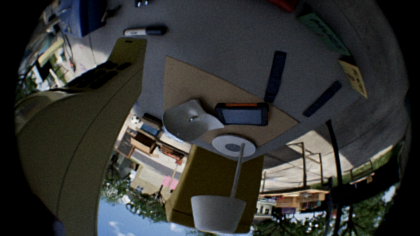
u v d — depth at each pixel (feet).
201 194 2.928
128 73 0.336
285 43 0.581
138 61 0.412
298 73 0.693
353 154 4.312
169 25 0.676
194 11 0.575
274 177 10.188
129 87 0.377
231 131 1.459
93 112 0.166
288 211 4.765
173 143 9.683
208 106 1.230
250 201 3.292
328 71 0.574
